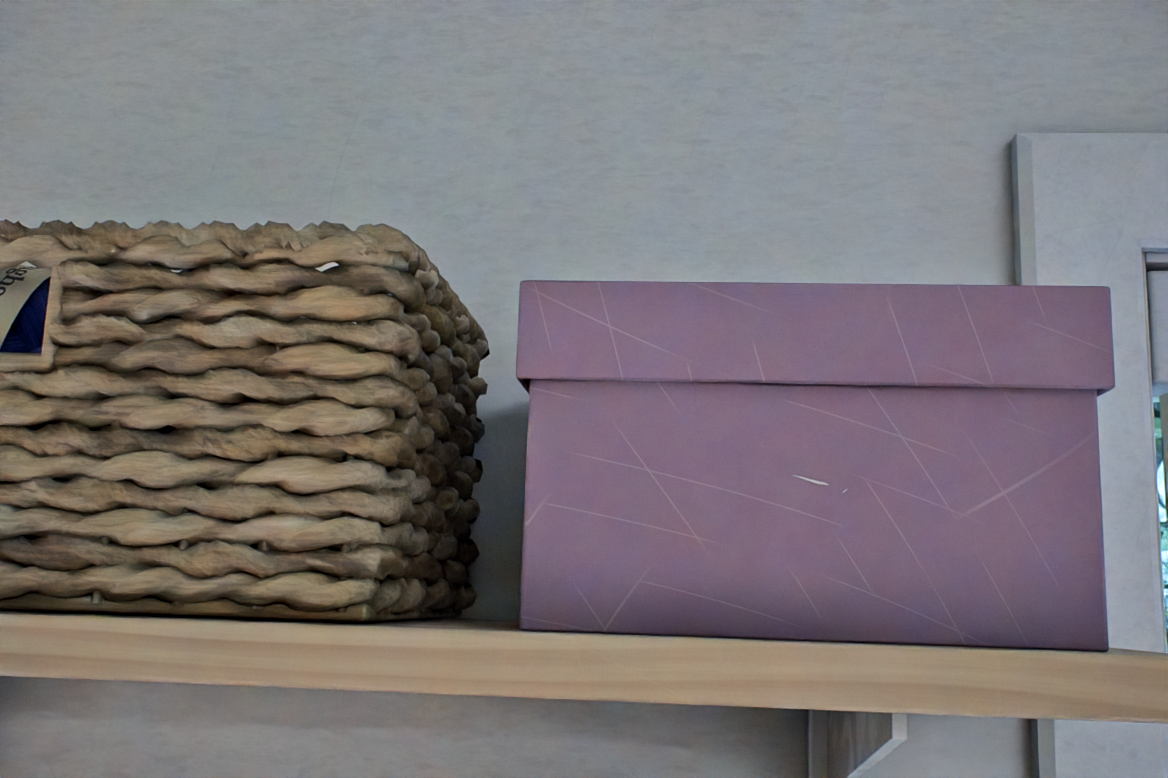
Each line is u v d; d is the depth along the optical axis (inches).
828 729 21.13
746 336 15.31
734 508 15.07
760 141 24.08
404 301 16.28
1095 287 15.05
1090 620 14.45
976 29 24.15
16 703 23.14
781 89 24.25
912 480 14.96
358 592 15.05
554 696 14.09
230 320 15.74
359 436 15.42
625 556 15.07
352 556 15.19
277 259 15.99
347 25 25.35
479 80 24.85
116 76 25.58
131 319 16.02
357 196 24.58
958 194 23.52
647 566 15.03
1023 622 14.52
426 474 17.76
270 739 22.60
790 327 15.28
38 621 14.76
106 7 25.92
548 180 24.30
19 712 23.10
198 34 25.61
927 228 23.44
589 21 24.90
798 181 23.85
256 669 14.42
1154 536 21.62
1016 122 23.70
